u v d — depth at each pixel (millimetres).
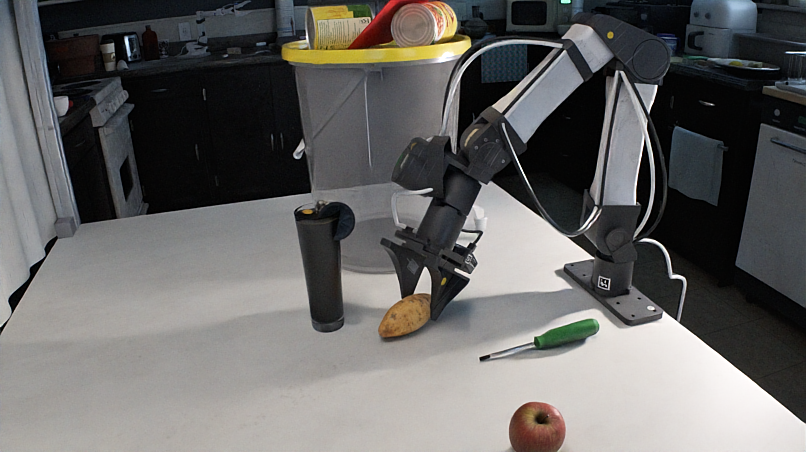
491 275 1013
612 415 672
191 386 753
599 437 640
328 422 686
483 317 889
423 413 695
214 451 642
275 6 3548
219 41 3628
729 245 2386
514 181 3871
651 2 3162
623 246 858
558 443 586
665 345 795
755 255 2161
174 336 865
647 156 2803
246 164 3388
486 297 944
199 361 805
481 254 1090
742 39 2399
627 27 730
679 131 2456
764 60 2313
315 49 955
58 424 677
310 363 796
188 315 921
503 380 747
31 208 1104
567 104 3456
